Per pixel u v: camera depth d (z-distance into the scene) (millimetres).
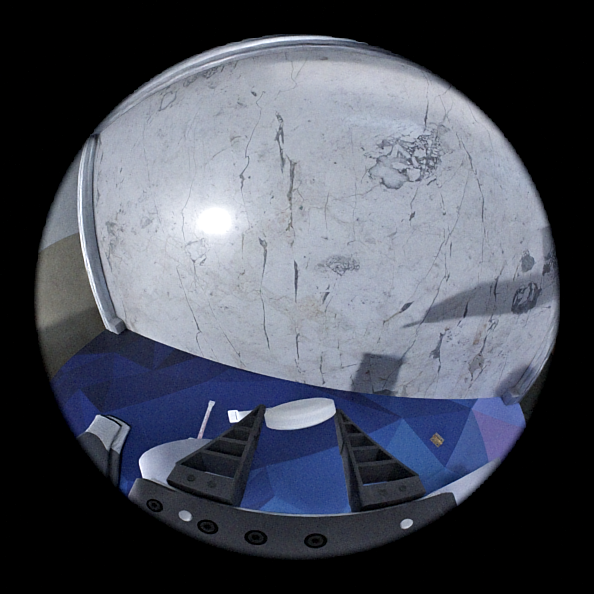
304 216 271
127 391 323
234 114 218
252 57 161
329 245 282
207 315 391
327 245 283
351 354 358
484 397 344
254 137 232
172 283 377
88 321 795
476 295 258
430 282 271
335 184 244
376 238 263
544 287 201
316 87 183
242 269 328
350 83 171
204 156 254
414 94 155
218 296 364
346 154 222
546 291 201
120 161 274
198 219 304
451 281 261
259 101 204
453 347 307
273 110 209
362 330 332
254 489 215
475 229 219
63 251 566
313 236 282
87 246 358
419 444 277
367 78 160
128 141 251
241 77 184
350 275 295
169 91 196
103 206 332
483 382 326
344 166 230
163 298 403
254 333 384
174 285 378
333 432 316
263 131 226
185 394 355
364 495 61
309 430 319
